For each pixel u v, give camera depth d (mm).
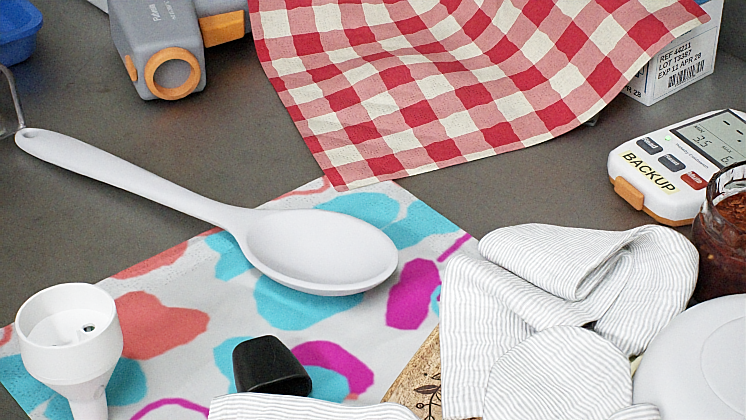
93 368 558
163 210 725
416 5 894
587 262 622
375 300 659
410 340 635
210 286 671
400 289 665
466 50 842
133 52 792
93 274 682
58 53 865
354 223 676
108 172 732
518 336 616
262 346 609
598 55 777
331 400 604
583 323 609
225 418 582
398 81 805
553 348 598
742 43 829
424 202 724
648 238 626
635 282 636
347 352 629
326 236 682
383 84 806
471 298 630
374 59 833
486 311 625
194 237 704
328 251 678
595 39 781
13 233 712
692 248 622
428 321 645
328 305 657
